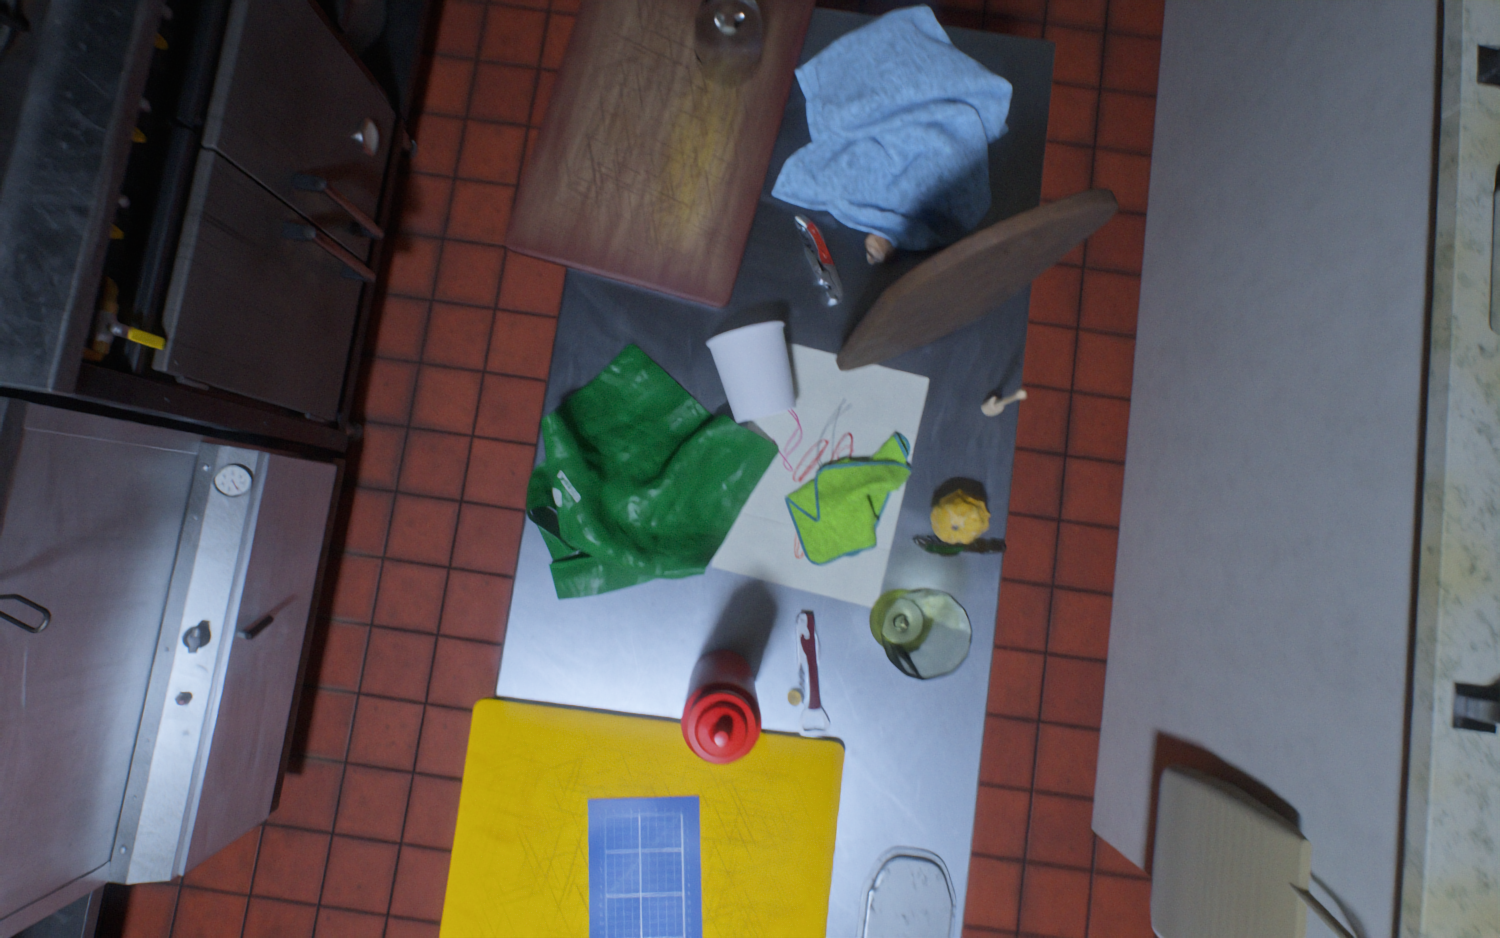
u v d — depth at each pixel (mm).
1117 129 1950
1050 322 1898
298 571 1532
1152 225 1892
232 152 1209
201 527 1311
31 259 962
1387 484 1108
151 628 1273
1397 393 1113
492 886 887
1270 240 1441
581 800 898
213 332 1224
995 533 945
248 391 1331
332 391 1605
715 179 977
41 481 1032
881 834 907
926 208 966
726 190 975
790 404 896
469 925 882
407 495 1843
